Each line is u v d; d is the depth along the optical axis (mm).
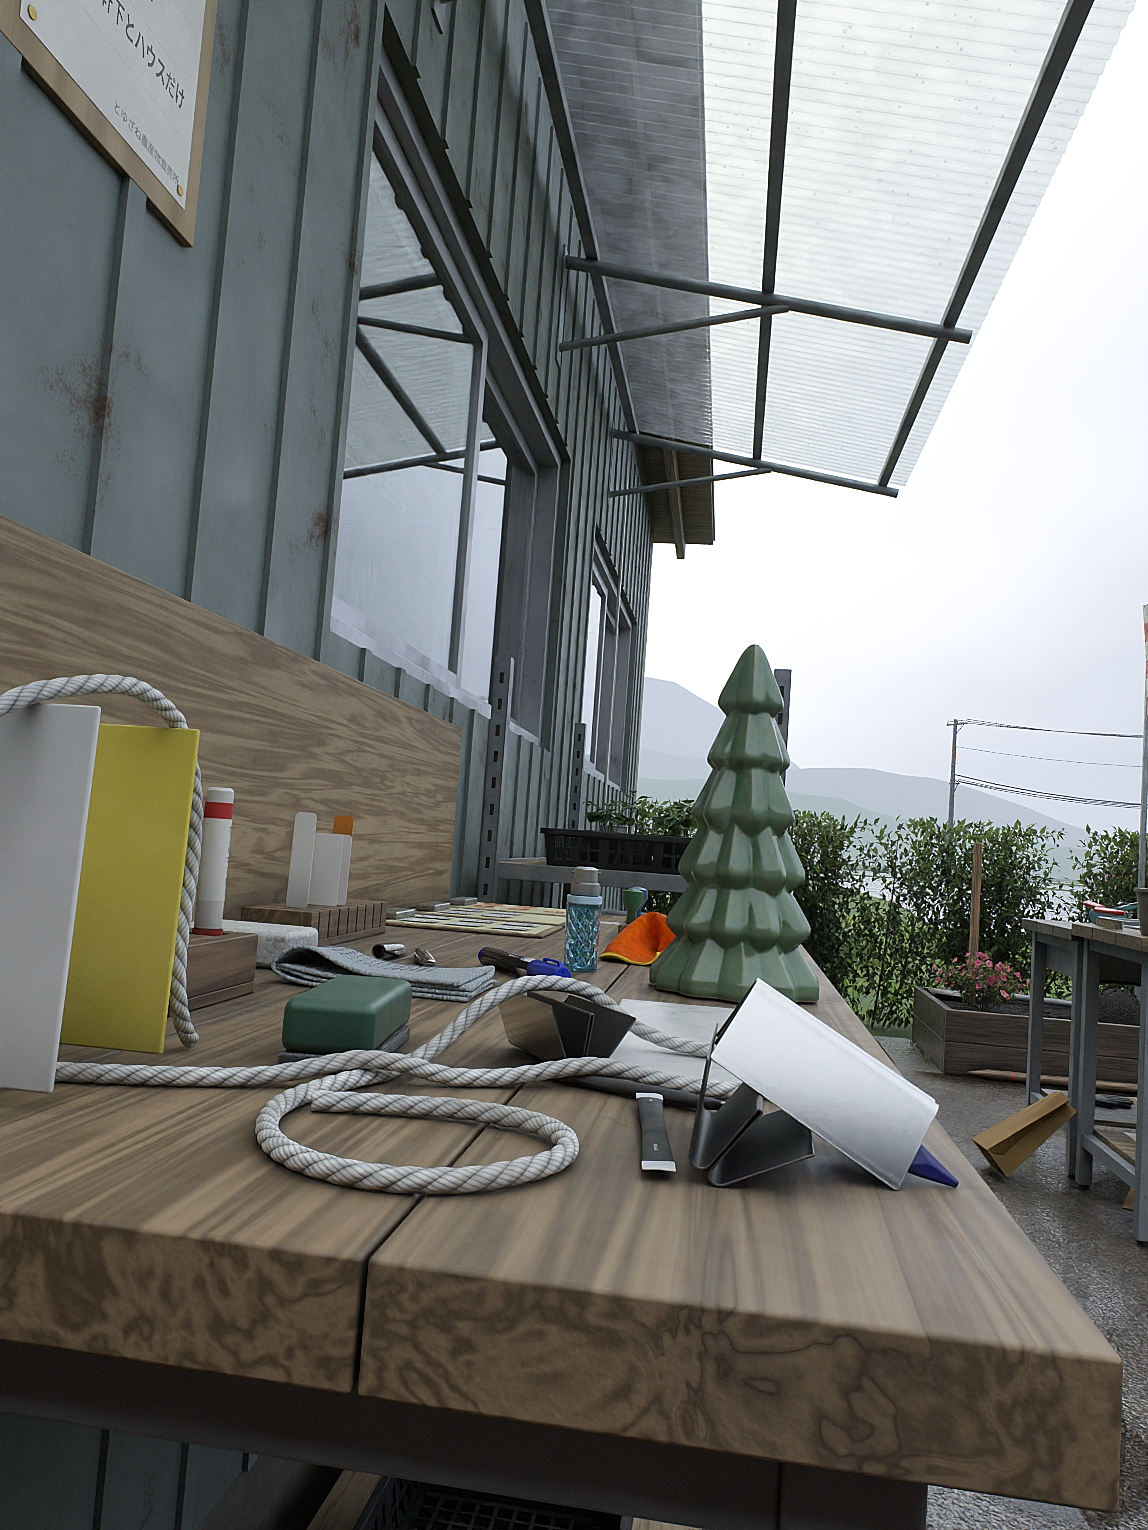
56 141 741
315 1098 437
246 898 1059
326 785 1249
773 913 863
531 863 2052
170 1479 1018
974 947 5496
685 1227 335
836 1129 396
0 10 670
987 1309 289
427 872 1690
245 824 1047
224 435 1000
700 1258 311
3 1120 397
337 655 1312
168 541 915
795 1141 396
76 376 778
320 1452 326
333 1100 437
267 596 1094
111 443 813
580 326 2921
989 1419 268
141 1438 960
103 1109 420
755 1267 307
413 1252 300
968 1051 5034
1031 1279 313
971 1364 270
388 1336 292
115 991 490
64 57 732
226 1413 331
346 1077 473
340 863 1093
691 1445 278
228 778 1006
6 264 699
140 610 843
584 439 3083
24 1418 791
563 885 2960
